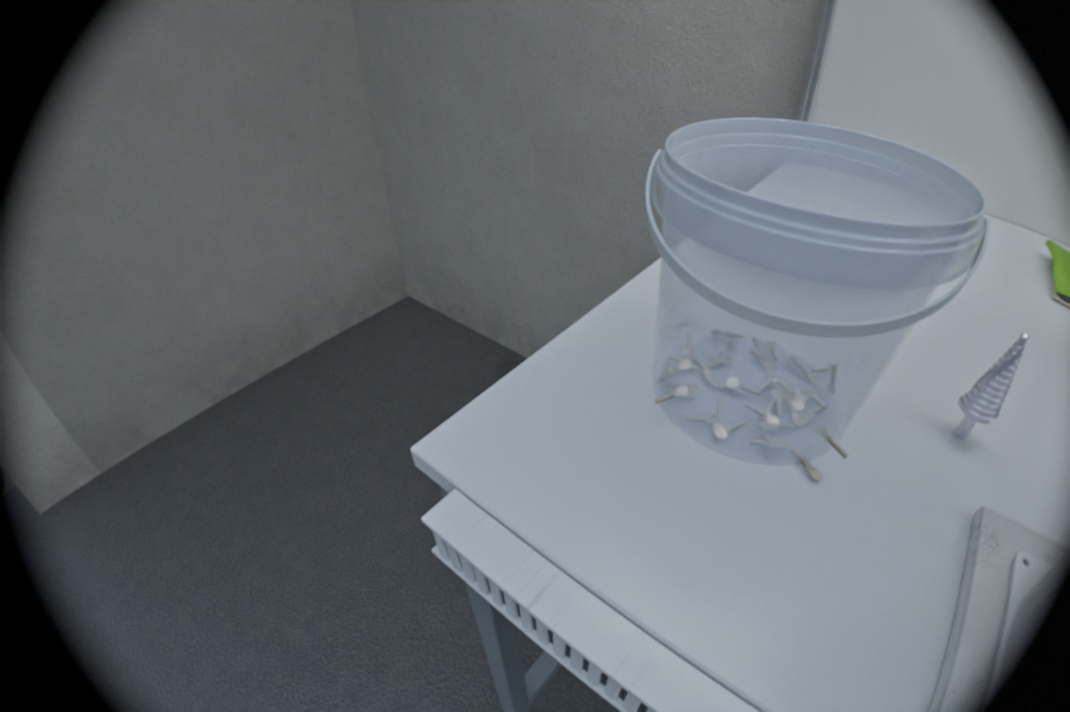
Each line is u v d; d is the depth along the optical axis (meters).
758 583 0.270
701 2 0.872
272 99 1.413
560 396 0.391
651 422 0.368
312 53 1.445
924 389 0.390
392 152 1.729
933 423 0.360
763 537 0.292
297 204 1.621
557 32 1.094
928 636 0.237
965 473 0.321
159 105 1.177
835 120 0.782
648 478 0.329
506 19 1.158
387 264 2.027
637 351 0.435
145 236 1.283
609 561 0.283
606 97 1.105
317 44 1.444
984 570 0.250
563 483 0.326
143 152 1.194
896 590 0.260
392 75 1.522
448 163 1.568
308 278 1.767
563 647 0.266
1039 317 0.474
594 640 0.251
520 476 0.331
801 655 0.237
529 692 0.799
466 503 0.318
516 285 1.660
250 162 1.441
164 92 1.173
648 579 0.274
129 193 1.206
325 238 1.758
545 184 1.355
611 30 1.013
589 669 0.255
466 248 1.735
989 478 0.316
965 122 0.657
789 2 0.781
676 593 0.267
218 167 1.372
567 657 0.280
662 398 0.348
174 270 1.385
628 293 0.510
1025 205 0.650
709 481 0.326
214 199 1.400
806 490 0.318
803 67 0.823
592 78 1.102
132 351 1.368
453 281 1.895
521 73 1.216
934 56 0.640
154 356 1.428
